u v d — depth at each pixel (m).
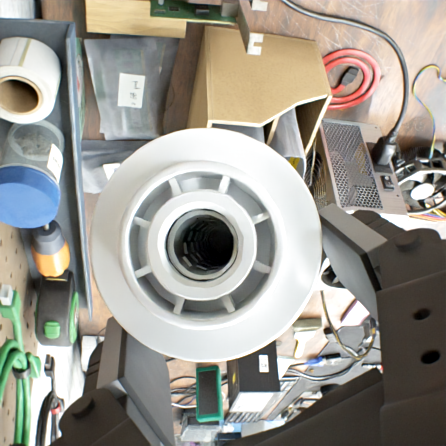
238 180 0.111
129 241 0.113
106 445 0.073
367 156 0.634
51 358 0.445
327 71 0.592
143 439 0.071
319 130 0.640
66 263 0.475
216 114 0.457
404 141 0.693
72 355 1.117
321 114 0.526
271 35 0.550
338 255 0.126
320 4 0.524
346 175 0.613
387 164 0.621
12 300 0.290
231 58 0.511
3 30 0.301
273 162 0.121
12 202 0.333
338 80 0.606
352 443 0.061
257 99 0.480
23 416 0.344
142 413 0.106
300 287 0.119
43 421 0.421
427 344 0.062
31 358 0.357
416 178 0.672
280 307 0.119
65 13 0.517
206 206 0.111
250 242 0.110
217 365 1.309
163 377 0.132
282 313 0.119
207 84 0.480
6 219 0.347
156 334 0.120
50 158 0.348
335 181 0.609
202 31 0.546
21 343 0.321
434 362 0.058
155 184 0.111
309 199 0.120
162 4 0.477
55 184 0.340
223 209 0.111
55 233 0.440
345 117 0.654
